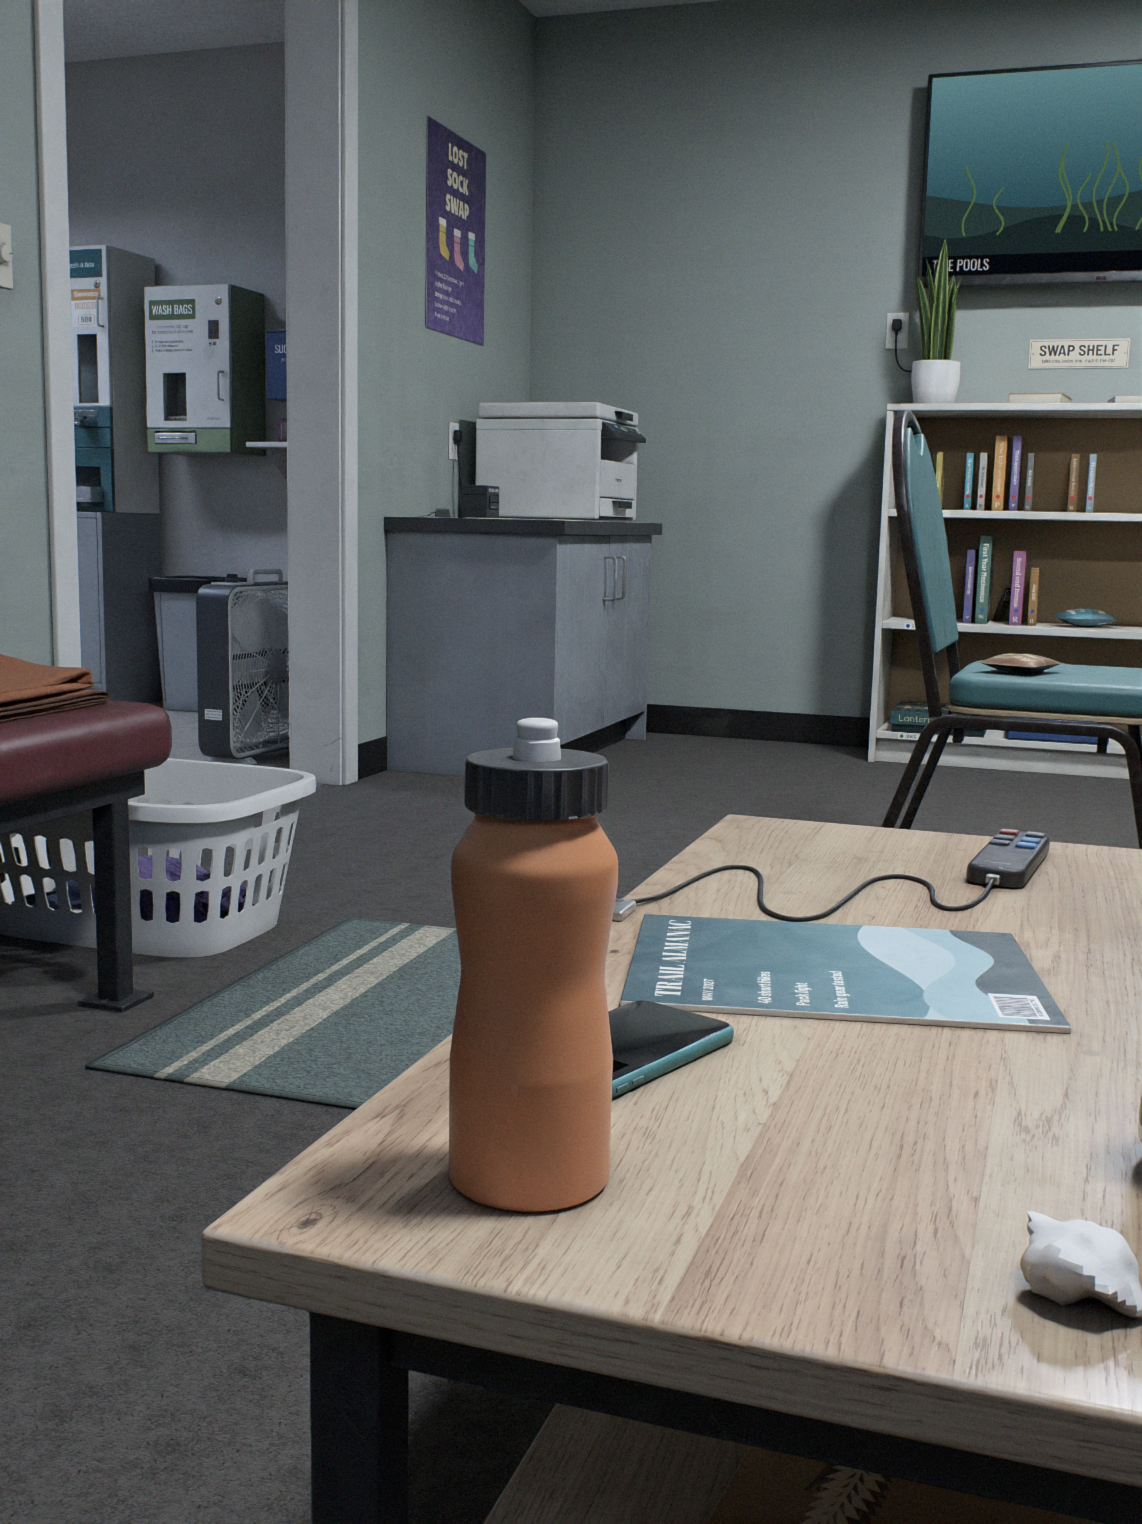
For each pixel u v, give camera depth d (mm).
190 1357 1280
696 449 5051
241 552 5681
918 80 4651
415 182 4227
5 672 2125
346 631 3997
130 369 5495
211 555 5726
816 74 4748
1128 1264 569
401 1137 716
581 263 5087
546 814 615
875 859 1348
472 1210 642
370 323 4029
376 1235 617
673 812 3785
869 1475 913
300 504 3973
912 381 4568
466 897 629
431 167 4311
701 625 5135
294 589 4016
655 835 3498
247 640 4311
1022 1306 571
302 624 4024
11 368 2699
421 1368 643
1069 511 4477
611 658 4614
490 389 4871
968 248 4581
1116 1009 934
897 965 1002
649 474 5117
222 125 5449
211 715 4280
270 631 4553
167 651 5497
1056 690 2356
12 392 2706
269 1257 608
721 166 4887
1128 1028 899
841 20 4699
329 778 4066
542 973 624
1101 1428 505
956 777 4428
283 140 5379
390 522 4187
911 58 4648
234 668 4263
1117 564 4655
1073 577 4703
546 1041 628
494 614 4146
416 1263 594
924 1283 587
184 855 2381
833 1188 671
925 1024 896
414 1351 642
